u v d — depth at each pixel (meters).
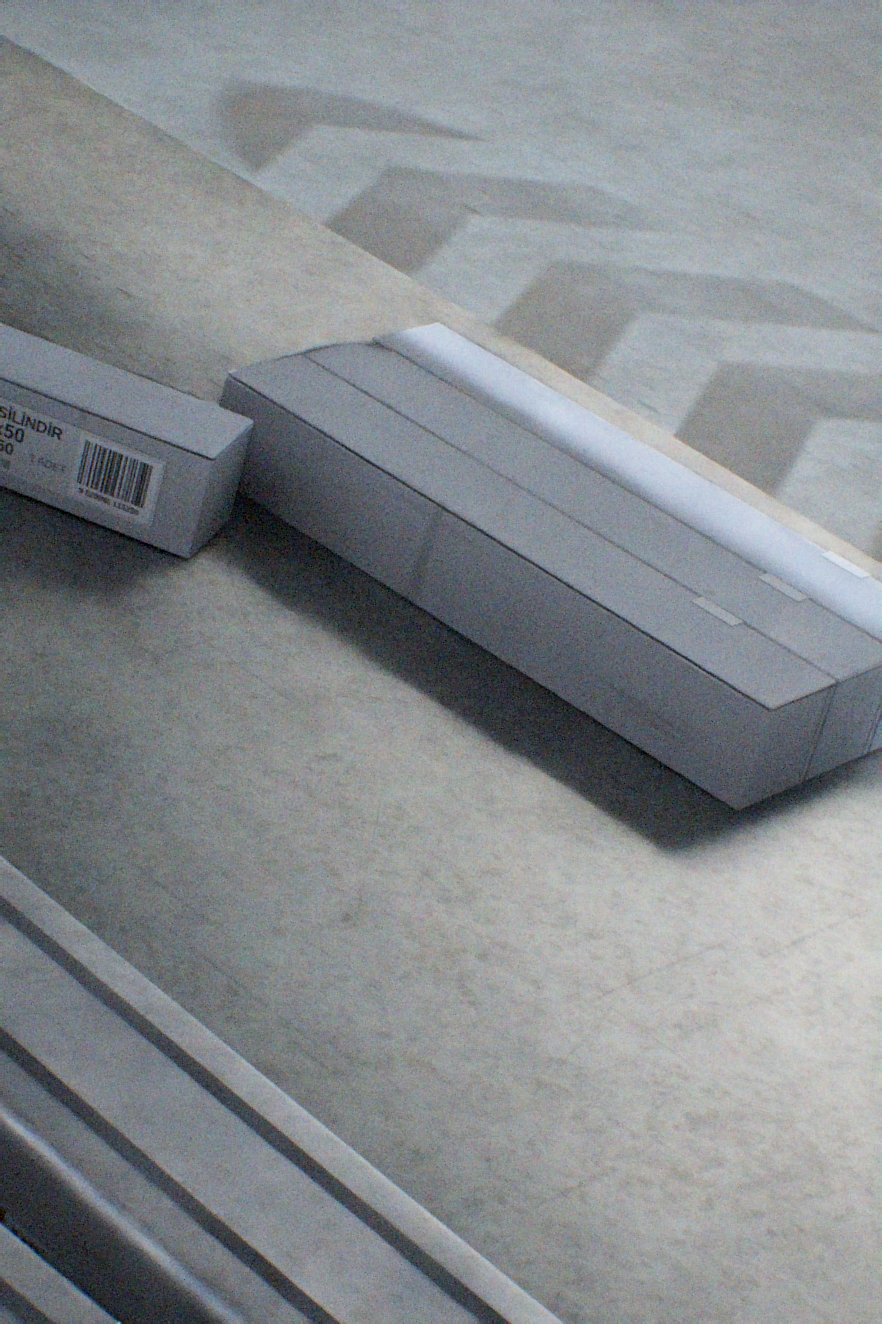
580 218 1.930
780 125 2.167
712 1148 0.875
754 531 1.116
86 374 1.088
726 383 1.776
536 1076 0.883
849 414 1.784
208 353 1.215
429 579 1.084
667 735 1.039
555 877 0.970
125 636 1.026
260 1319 0.670
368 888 0.940
